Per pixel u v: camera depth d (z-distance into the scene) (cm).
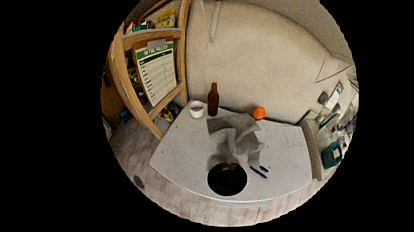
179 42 34.2
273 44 32.0
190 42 39.3
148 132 79.9
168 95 39.2
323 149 21.7
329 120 29.4
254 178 20.8
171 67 34.4
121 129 44.0
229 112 49.7
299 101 46.1
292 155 28.5
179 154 23.9
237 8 24.1
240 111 63.4
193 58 45.5
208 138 34.1
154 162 15.5
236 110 63.6
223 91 55.8
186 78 55.8
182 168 19.5
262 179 20.1
